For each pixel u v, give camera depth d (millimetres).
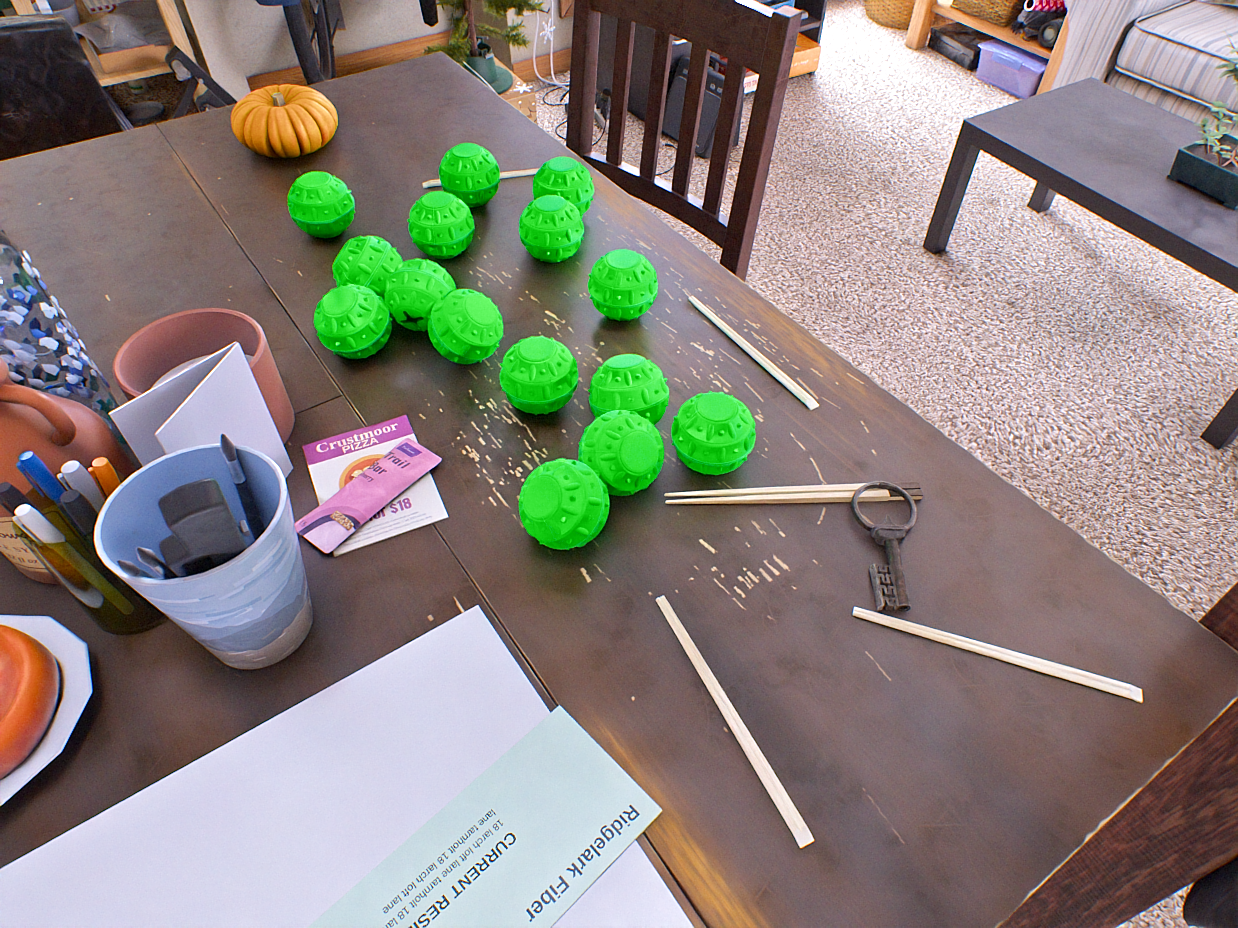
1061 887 978
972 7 3348
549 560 711
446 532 731
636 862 551
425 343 901
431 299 865
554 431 813
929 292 2455
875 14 3751
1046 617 675
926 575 701
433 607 681
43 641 644
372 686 634
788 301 2428
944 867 550
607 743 604
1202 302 2418
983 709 623
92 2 3049
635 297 883
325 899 537
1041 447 2042
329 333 835
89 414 667
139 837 563
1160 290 2456
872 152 3000
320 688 634
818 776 589
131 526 578
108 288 964
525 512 681
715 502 749
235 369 673
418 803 576
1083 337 2317
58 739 592
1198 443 2050
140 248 1017
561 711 616
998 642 660
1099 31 2728
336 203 990
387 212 1073
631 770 591
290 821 569
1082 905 959
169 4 2609
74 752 602
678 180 1430
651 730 611
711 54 3068
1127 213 2012
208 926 527
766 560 711
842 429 815
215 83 2686
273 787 584
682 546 721
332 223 1000
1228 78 2492
